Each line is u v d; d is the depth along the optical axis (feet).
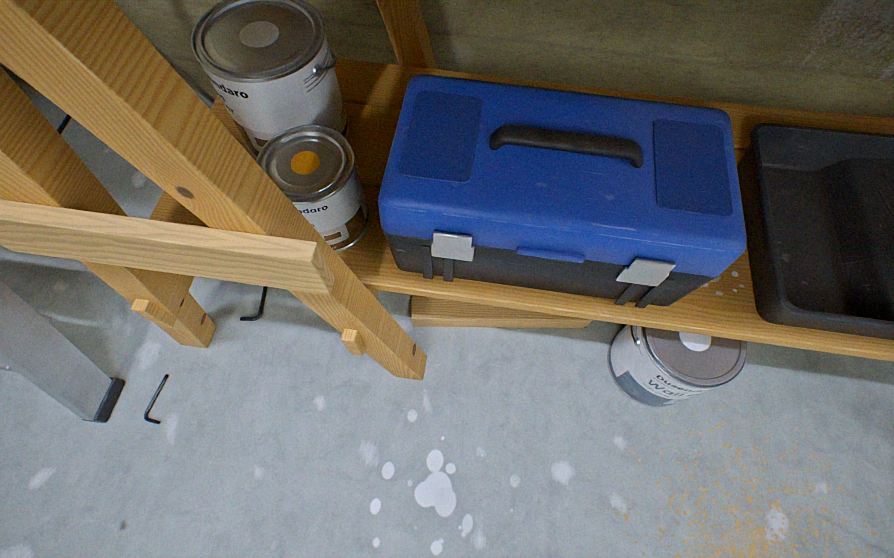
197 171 0.987
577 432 2.492
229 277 1.371
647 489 2.379
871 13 2.276
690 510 2.343
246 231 1.210
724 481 2.403
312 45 1.750
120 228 1.211
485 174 1.502
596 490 2.373
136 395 2.533
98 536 2.254
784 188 2.132
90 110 0.852
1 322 1.909
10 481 2.352
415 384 2.586
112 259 1.373
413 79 1.686
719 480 2.405
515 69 2.821
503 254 1.630
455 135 1.561
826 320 1.654
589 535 2.287
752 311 1.881
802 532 2.315
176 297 2.072
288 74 1.700
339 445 2.442
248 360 2.625
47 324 2.091
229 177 1.075
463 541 2.265
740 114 2.334
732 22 2.384
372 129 2.249
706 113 1.632
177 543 2.243
